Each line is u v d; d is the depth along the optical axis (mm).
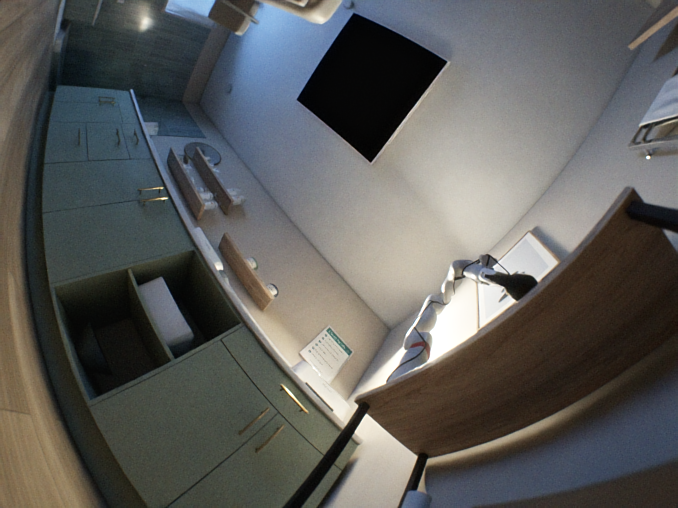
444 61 1762
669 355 155
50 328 456
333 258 2629
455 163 1888
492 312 1000
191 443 494
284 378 910
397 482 459
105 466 291
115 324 961
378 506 392
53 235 633
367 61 2116
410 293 2218
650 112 454
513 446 320
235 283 1771
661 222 151
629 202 233
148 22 2122
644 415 134
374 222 2336
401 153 2121
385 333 2276
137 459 347
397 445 657
